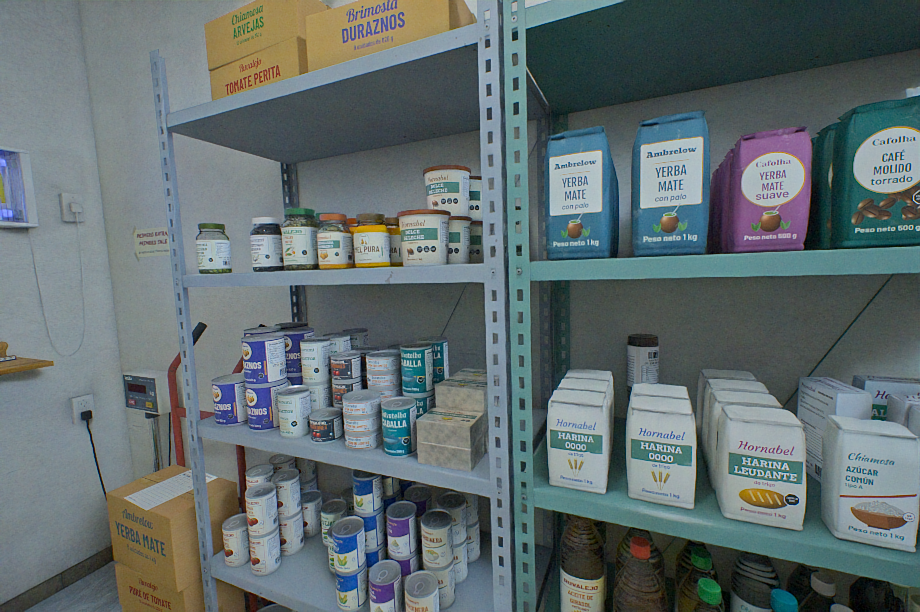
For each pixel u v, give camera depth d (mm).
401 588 951
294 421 981
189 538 1223
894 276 816
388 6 791
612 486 724
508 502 741
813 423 727
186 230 1673
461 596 995
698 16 636
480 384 898
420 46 727
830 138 589
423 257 798
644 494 671
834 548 557
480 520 1252
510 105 669
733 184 586
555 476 726
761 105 873
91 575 1760
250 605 1427
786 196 551
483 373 991
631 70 806
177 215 1077
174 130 1049
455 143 1162
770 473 591
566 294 1072
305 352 1043
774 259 551
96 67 1806
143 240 1795
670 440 646
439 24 759
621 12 619
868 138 515
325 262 882
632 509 659
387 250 859
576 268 656
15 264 1637
